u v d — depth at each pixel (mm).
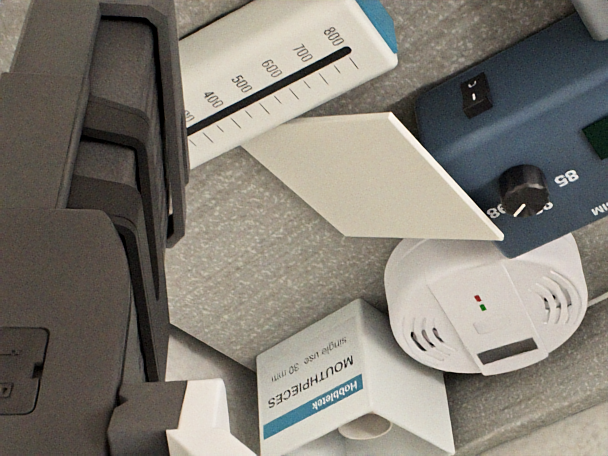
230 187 493
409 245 536
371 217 495
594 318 614
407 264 533
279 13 391
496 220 474
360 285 573
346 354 570
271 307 577
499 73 436
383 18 406
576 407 608
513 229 481
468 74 445
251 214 511
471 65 451
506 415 621
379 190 464
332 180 470
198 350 623
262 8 397
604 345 603
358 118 409
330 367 573
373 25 396
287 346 602
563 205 472
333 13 384
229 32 400
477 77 437
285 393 587
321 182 476
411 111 469
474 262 512
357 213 496
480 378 642
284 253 540
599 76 410
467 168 442
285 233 527
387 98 460
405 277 532
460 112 438
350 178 462
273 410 588
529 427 620
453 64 449
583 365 606
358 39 395
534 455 622
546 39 431
